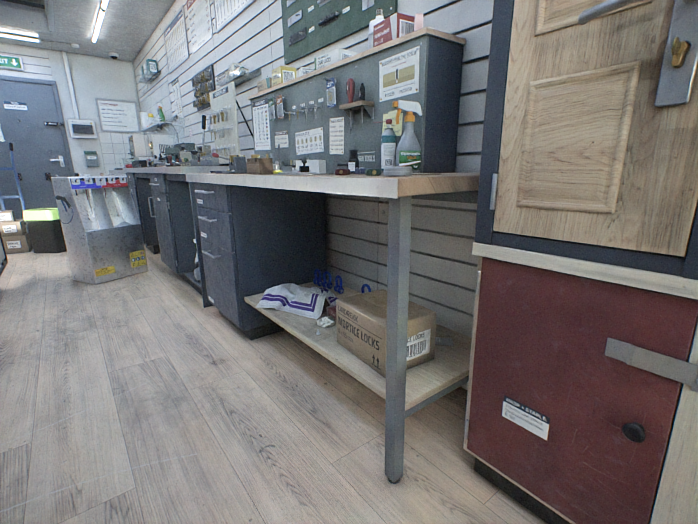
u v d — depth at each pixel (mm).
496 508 982
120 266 3097
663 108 593
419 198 1429
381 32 1331
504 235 847
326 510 981
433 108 1231
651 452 689
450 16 1285
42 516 980
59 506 1008
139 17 3932
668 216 610
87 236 2845
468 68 1263
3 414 1390
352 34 1689
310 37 1916
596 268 699
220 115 2507
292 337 1978
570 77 684
